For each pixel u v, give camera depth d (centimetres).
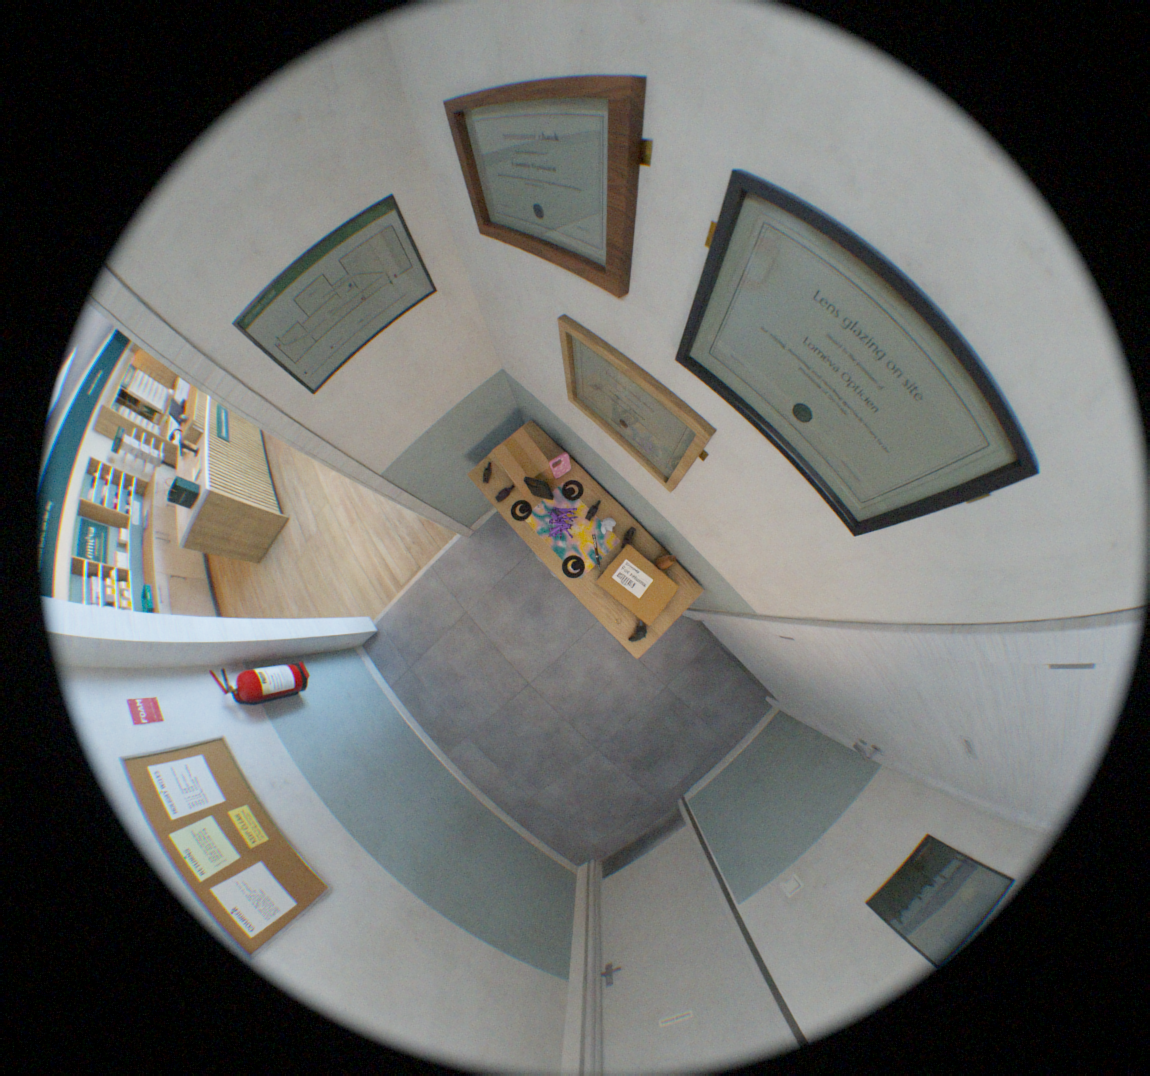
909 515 23.8
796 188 11.9
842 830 61.3
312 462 210.9
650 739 167.6
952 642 24.2
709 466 55.8
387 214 36.2
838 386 23.9
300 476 208.3
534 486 108.3
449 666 177.5
